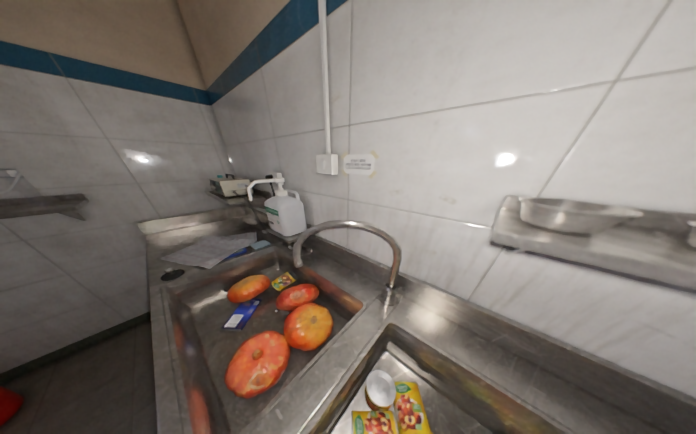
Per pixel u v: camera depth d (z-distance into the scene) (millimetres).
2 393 753
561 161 261
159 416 309
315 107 530
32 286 832
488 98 284
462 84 298
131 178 935
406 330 472
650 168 217
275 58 556
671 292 244
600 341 315
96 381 889
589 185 253
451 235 415
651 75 195
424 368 481
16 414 772
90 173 835
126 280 1069
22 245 774
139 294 1141
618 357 308
